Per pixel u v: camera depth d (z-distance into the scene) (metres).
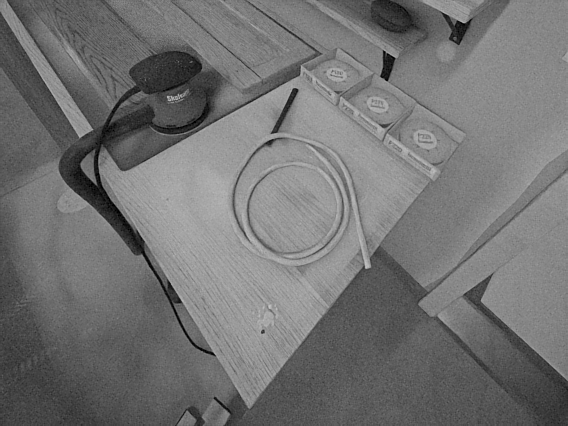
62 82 0.727
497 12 0.597
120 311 1.100
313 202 0.612
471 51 0.665
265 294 0.492
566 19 0.527
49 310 1.075
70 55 0.774
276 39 0.936
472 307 1.267
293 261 0.519
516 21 0.581
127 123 0.617
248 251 0.533
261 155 0.670
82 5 0.915
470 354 1.158
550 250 1.492
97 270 1.175
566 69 0.559
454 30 0.618
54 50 0.796
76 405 0.932
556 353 1.199
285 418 0.975
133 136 0.653
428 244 1.058
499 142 0.712
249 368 0.429
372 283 1.280
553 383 1.131
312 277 0.519
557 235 1.553
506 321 1.251
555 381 1.138
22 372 0.963
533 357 1.181
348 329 1.159
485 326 1.226
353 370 1.079
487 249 0.858
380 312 1.212
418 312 1.231
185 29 0.906
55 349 1.009
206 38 0.890
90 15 0.887
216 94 0.770
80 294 1.118
